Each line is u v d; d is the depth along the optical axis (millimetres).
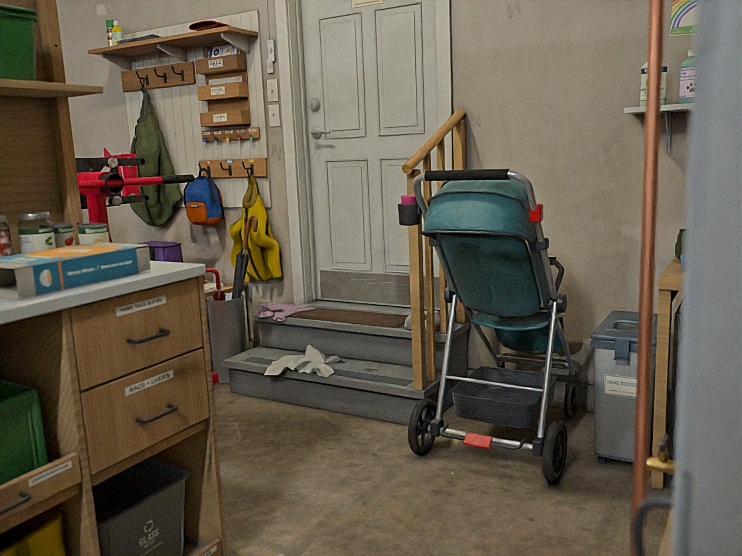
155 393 1660
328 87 3497
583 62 2763
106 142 4290
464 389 2707
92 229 1793
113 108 4202
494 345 3191
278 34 3467
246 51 3555
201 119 3734
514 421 2476
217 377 3337
